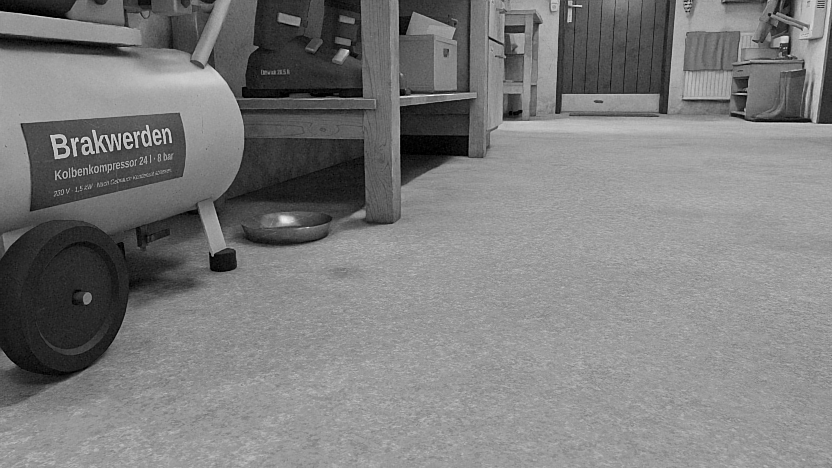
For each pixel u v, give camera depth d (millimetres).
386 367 643
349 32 1684
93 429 529
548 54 6387
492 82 2643
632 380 611
